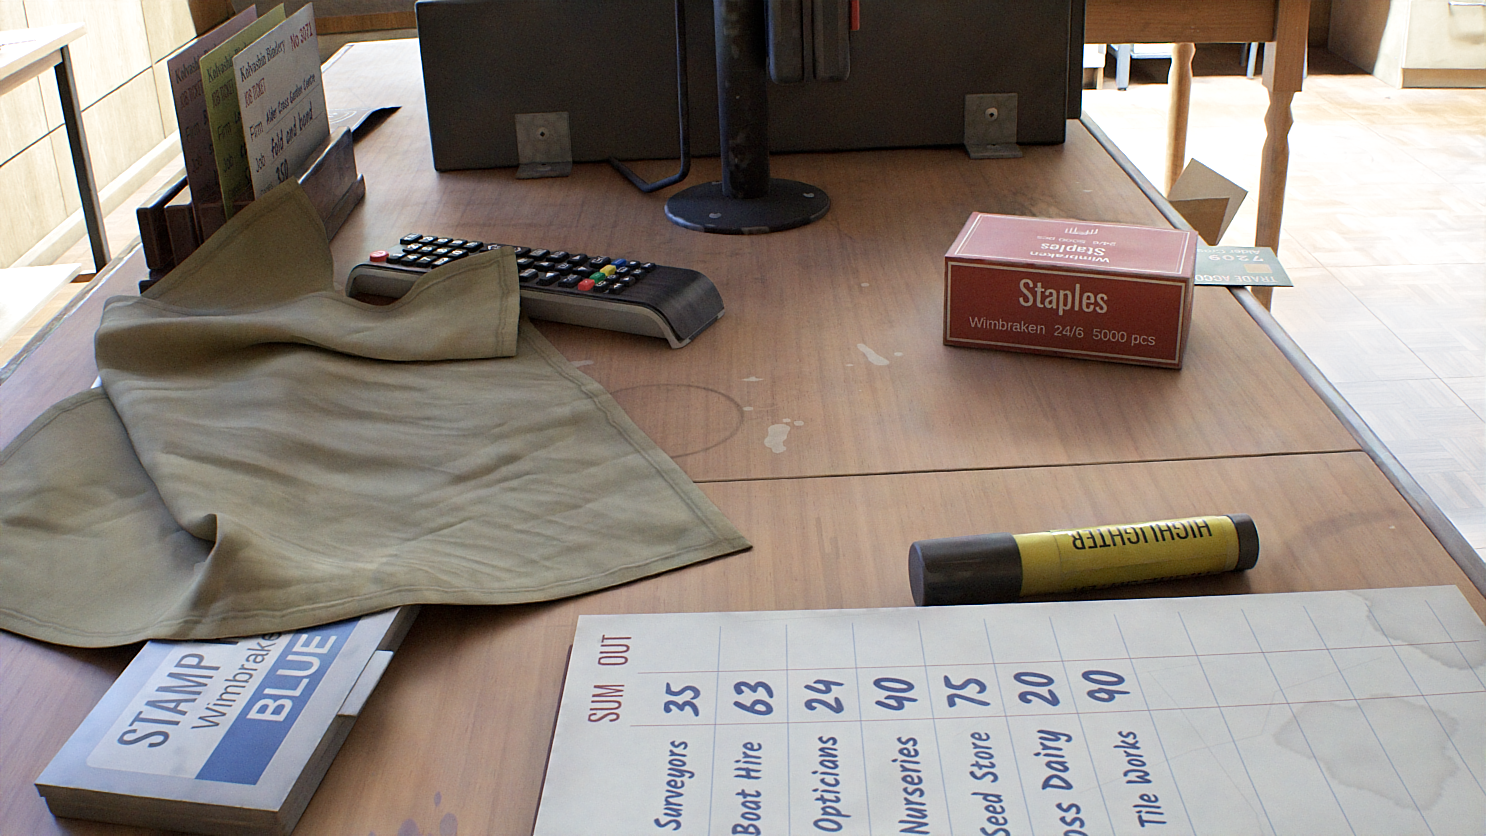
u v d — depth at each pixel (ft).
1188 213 9.102
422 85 3.646
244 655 1.346
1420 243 11.261
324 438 1.814
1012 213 2.532
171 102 15.244
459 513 1.651
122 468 1.772
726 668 1.279
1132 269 1.896
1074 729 1.177
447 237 2.321
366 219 2.663
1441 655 1.235
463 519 1.638
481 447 1.787
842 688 1.245
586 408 1.860
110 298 2.252
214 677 1.315
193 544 1.606
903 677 1.255
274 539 1.558
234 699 1.284
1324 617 1.300
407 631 1.439
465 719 1.315
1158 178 12.967
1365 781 1.091
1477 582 1.438
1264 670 1.234
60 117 12.532
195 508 1.600
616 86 2.841
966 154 2.870
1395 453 8.132
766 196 2.574
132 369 2.014
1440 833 1.026
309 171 2.442
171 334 2.033
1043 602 1.446
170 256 2.388
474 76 2.826
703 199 2.588
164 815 1.172
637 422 1.850
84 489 1.709
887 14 2.785
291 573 1.438
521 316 2.151
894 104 2.865
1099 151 2.863
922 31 2.801
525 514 1.643
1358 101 15.364
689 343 2.071
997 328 1.985
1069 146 2.901
